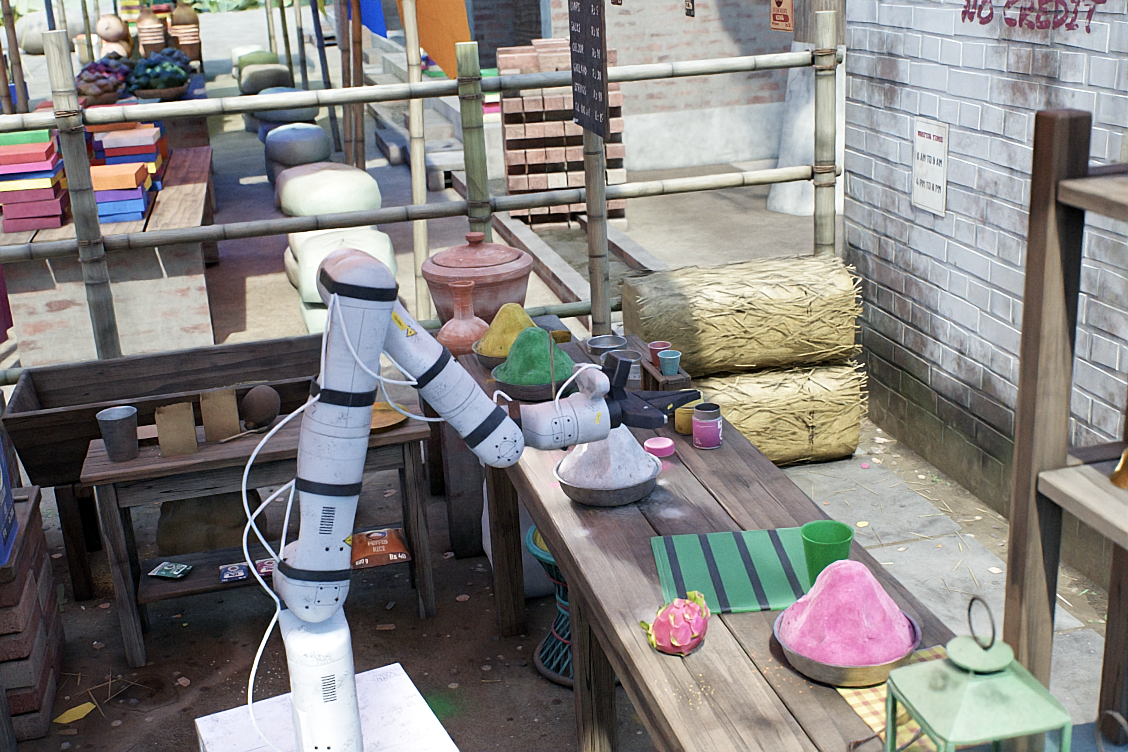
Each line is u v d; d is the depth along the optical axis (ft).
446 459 12.790
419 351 5.959
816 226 15.798
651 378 9.601
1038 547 4.552
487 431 6.101
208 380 13.580
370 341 5.695
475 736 10.209
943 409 14.240
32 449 12.104
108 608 12.507
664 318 13.773
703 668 6.317
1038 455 4.435
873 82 14.862
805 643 6.095
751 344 14.065
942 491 13.990
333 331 5.640
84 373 13.295
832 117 15.327
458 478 12.819
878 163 14.979
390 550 11.462
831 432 14.584
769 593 6.948
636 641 6.585
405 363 5.971
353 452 5.808
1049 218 4.179
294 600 5.894
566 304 15.581
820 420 14.518
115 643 11.871
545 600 12.200
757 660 6.358
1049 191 4.157
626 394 6.642
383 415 11.738
